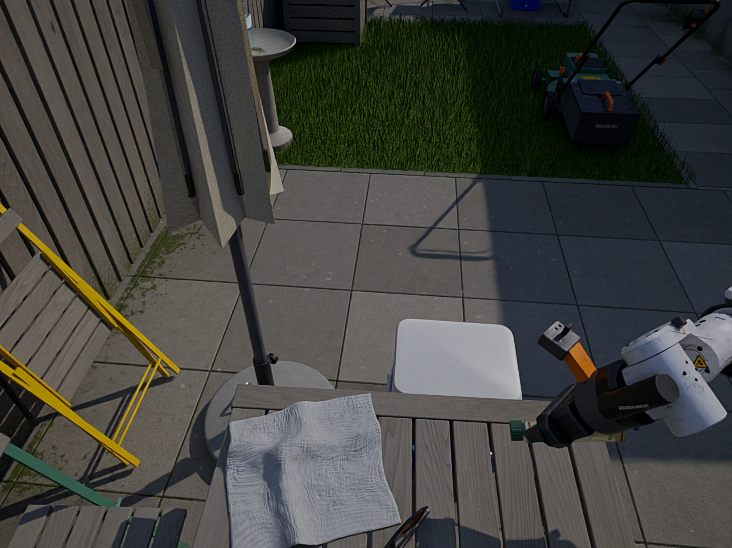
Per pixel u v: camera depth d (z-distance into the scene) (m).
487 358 1.580
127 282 2.445
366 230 2.729
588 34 4.914
